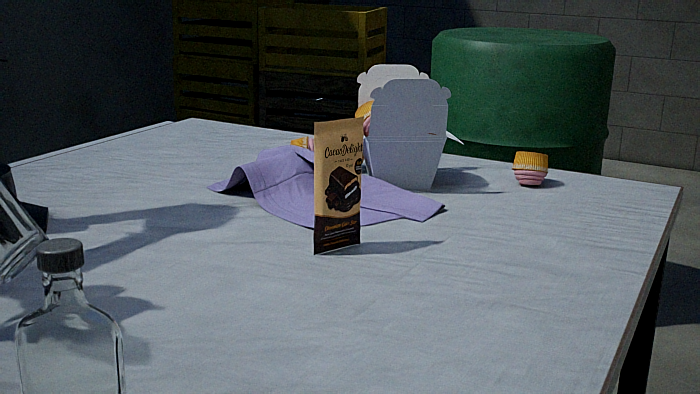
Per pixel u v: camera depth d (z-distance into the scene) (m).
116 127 4.294
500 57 2.234
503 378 0.744
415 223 1.159
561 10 4.483
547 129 2.274
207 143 1.596
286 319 0.851
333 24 3.511
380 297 0.910
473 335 0.825
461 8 4.762
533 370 0.759
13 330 0.813
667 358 2.328
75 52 3.959
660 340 2.435
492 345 0.805
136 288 0.919
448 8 4.801
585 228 1.155
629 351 1.438
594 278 0.978
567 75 2.234
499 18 4.666
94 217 1.152
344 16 3.485
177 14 4.006
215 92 4.025
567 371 0.759
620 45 4.378
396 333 0.826
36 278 0.940
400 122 1.262
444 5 4.809
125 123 4.349
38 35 3.746
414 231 1.126
